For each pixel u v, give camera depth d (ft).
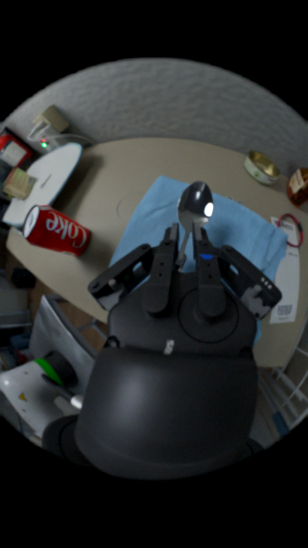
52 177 0.725
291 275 0.497
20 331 3.284
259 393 2.179
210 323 0.174
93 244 0.732
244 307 0.182
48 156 0.726
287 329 0.466
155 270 0.249
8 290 3.134
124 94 0.306
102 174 0.795
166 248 0.322
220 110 0.324
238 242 0.558
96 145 0.893
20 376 0.381
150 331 0.185
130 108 0.465
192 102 0.334
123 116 0.557
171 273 0.243
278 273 0.522
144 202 0.628
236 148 0.615
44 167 0.780
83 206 0.787
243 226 0.556
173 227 0.404
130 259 0.311
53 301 1.109
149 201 0.623
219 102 0.255
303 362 1.252
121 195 0.734
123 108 0.462
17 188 0.631
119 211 0.722
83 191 0.809
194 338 0.166
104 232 0.726
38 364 0.647
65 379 0.765
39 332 1.027
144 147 0.761
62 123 0.469
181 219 0.464
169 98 0.337
